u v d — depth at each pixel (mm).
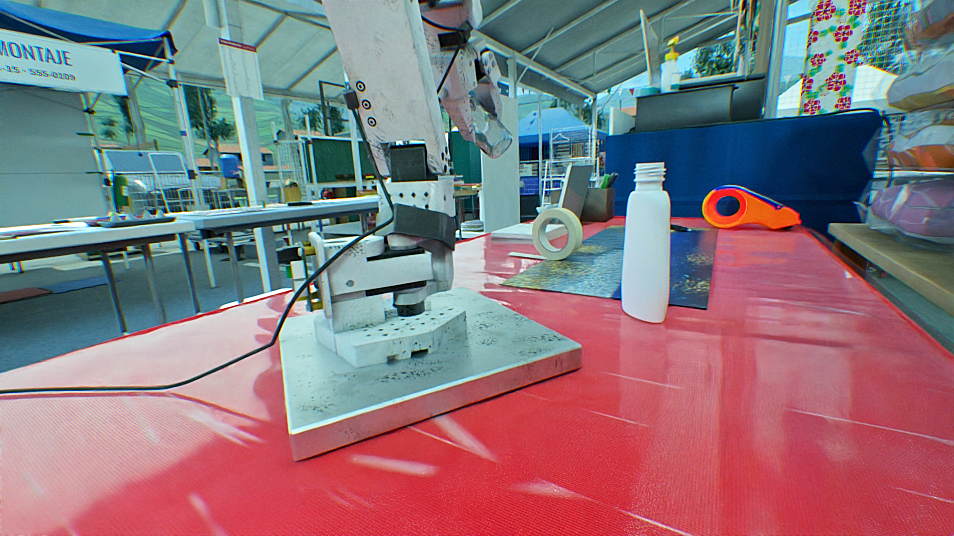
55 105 4021
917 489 160
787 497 159
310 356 266
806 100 3695
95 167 4311
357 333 262
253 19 5729
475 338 282
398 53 246
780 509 154
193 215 1776
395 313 289
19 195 3863
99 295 3456
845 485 164
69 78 2650
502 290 464
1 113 3728
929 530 142
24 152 3868
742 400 226
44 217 4016
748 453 184
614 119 1153
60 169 4086
